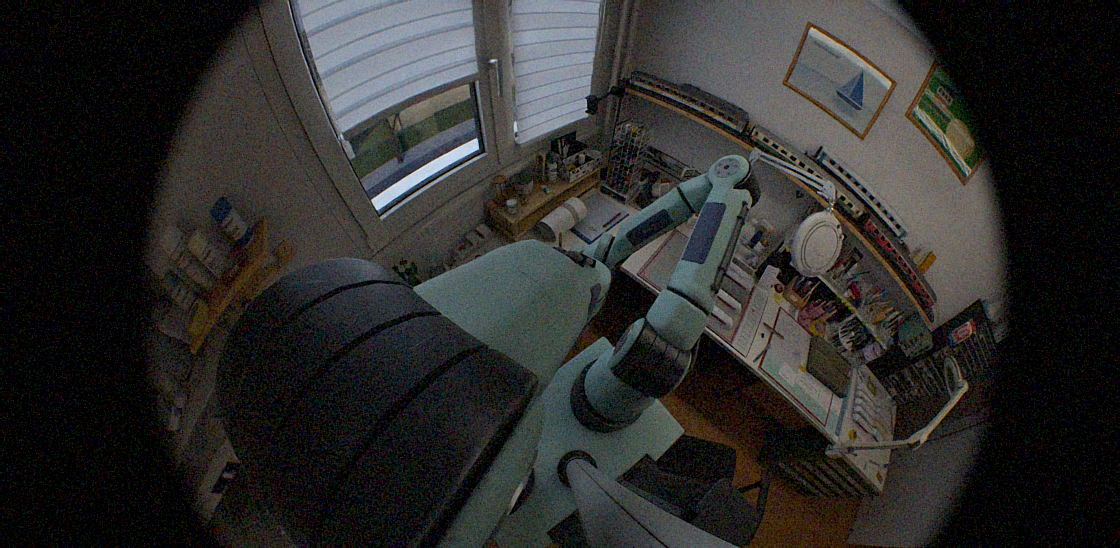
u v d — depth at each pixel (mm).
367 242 695
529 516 455
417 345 56
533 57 689
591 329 1810
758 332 1057
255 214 340
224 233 272
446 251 1069
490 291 103
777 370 956
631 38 885
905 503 595
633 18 792
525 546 418
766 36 588
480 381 58
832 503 1127
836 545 909
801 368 963
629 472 521
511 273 121
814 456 921
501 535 426
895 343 763
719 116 912
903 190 524
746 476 1331
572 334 140
